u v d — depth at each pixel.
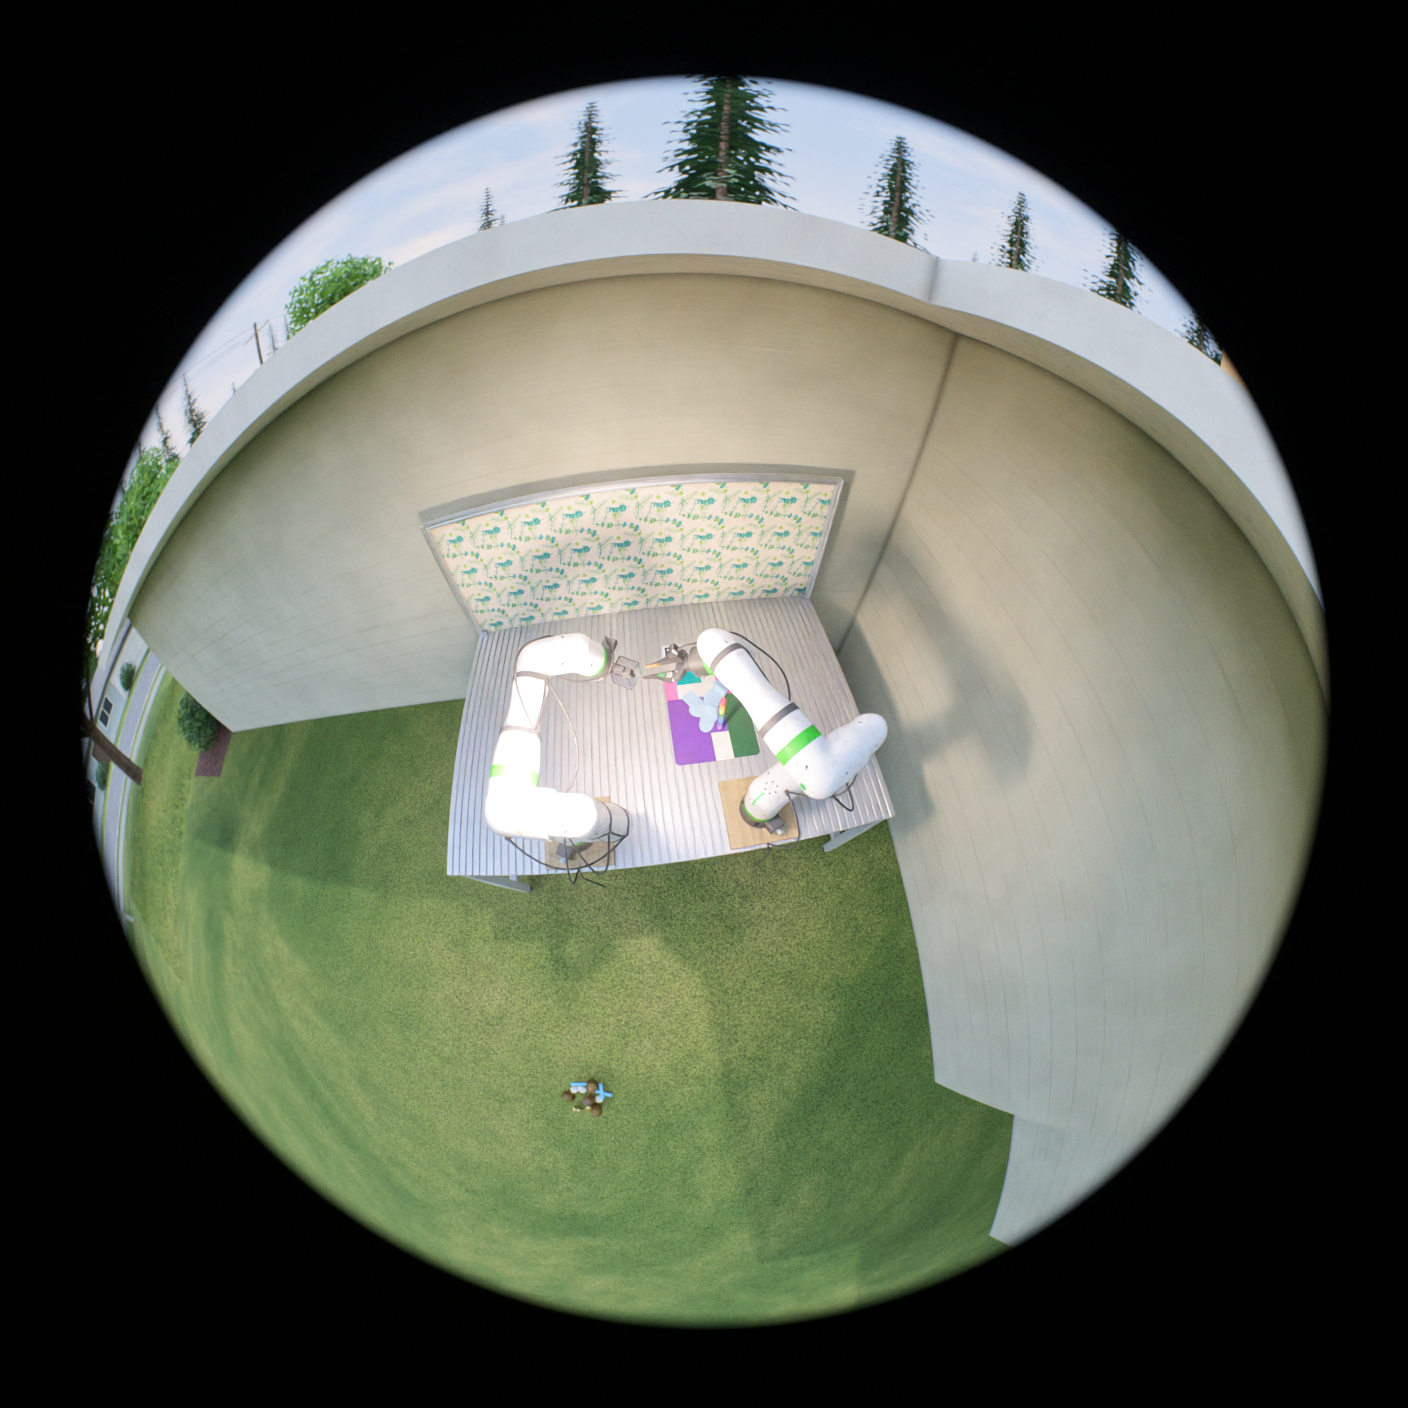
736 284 0.796
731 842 1.369
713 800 1.473
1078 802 0.861
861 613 2.390
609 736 1.603
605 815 0.870
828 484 1.473
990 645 1.296
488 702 1.667
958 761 1.563
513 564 1.589
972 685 1.437
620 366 1.048
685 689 1.739
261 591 1.229
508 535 1.452
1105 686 0.750
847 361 1.074
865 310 0.859
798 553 1.842
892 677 2.112
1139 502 0.470
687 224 0.355
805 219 0.333
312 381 0.442
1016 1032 0.857
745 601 2.062
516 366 0.944
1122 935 0.538
